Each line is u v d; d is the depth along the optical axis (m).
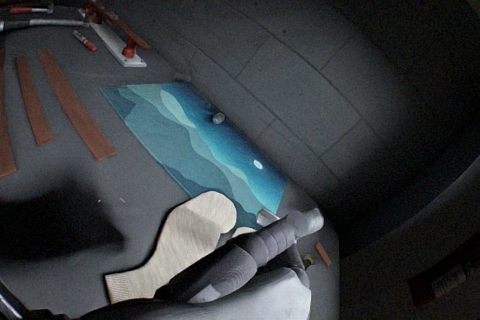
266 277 0.073
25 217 0.120
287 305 0.062
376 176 0.556
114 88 0.371
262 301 0.060
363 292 0.552
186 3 0.582
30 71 0.212
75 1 0.799
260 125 0.649
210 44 0.611
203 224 0.259
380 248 0.475
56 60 0.282
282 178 0.604
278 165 0.674
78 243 0.156
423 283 0.485
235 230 0.335
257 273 0.076
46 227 0.136
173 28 0.636
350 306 0.789
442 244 0.384
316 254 0.435
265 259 0.085
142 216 0.241
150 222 0.244
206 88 0.675
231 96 0.651
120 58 0.450
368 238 0.511
